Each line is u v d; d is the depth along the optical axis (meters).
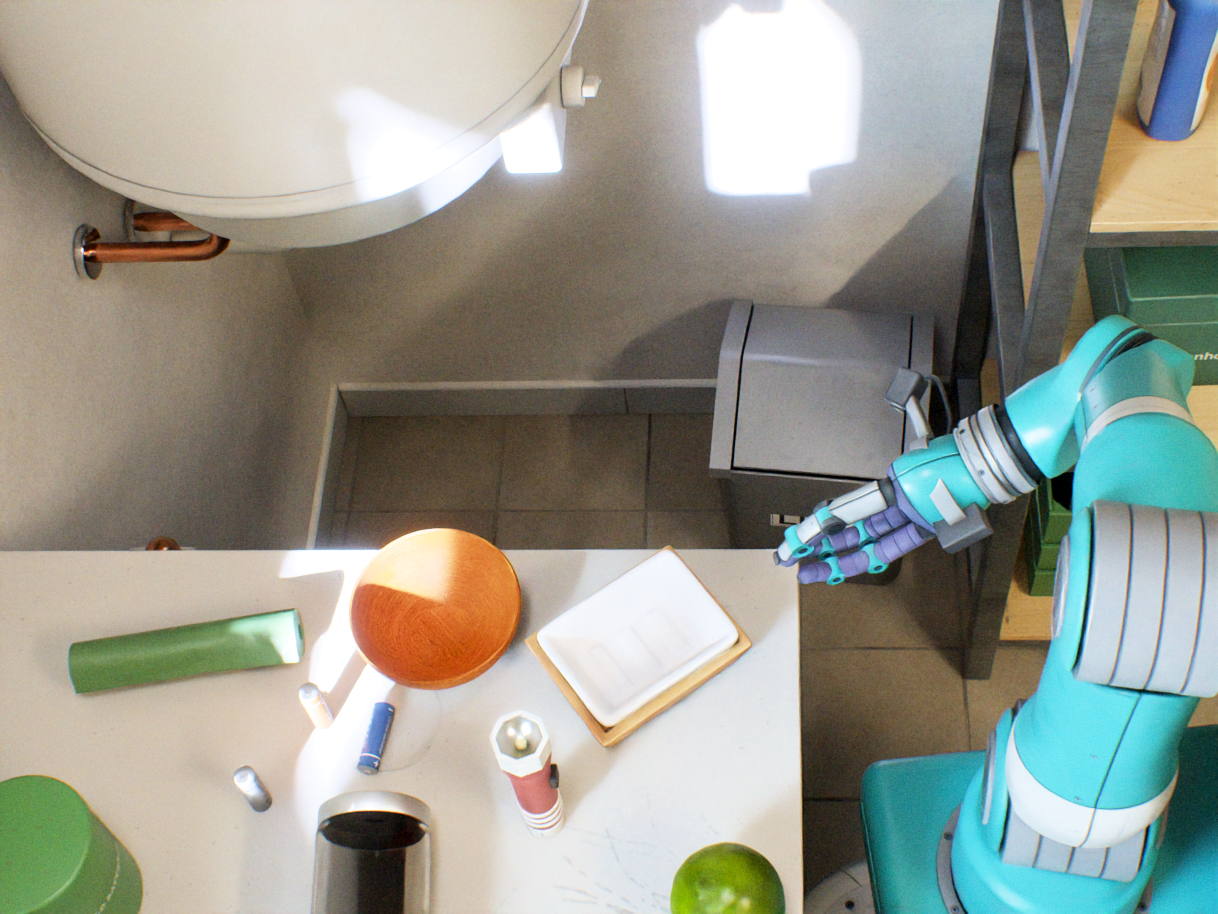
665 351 2.337
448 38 1.166
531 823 1.164
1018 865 1.118
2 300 1.409
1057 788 0.999
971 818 1.185
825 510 1.135
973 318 2.188
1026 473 1.102
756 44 1.862
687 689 1.195
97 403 1.602
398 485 2.421
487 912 1.162
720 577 1.280
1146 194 1.472
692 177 2.044
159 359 1.763
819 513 1.137
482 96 1.227
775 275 2.191
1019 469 1.101
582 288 2.230
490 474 2.419
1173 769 1.009
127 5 1.077
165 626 1.295
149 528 1.731
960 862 1.209
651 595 1.245
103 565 1.327
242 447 2.031
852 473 2.044
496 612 1.258
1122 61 1.302
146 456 1.724
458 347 2.349
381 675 1.260
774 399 2.065
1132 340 1.076
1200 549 0.828
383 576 1.262
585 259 2.180
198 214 1.249
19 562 1.334
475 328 2.312
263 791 1.195
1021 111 1.930
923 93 1.913
